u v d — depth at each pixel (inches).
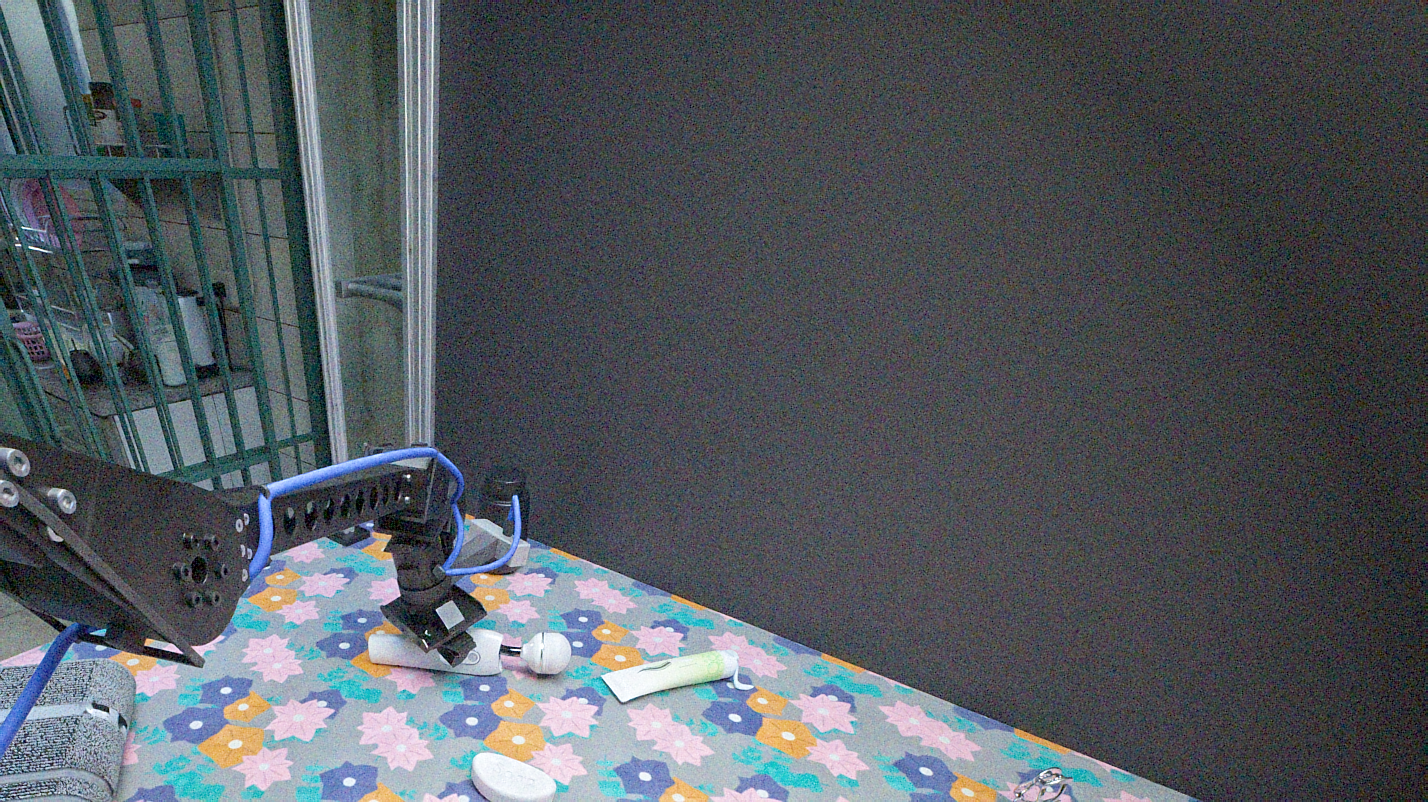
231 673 30.08
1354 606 20.31
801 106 22.55
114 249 49.00
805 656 32.41
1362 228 16.81
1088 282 20.37
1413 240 16.44
